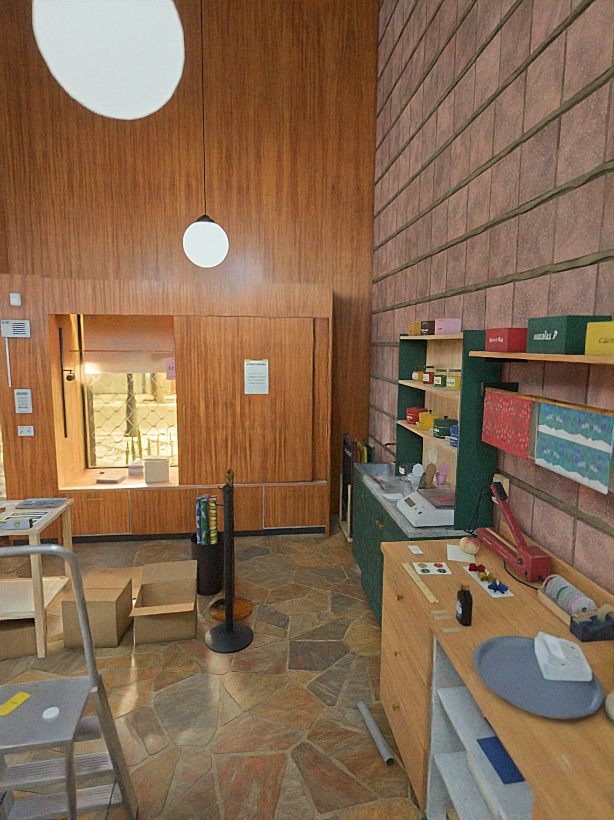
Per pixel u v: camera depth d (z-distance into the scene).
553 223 1.937
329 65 4.493
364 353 4.897
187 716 2.325
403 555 2.091
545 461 1.694
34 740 1.249
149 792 1.932
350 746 2.159
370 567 3.152
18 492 4.128
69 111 4.279
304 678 2.594
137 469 4.605
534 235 2.067
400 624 1.977
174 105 4.377
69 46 0.924
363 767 2.053
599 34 1.676
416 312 3.542
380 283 4.507
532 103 2.074
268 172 4.553
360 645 2.880
